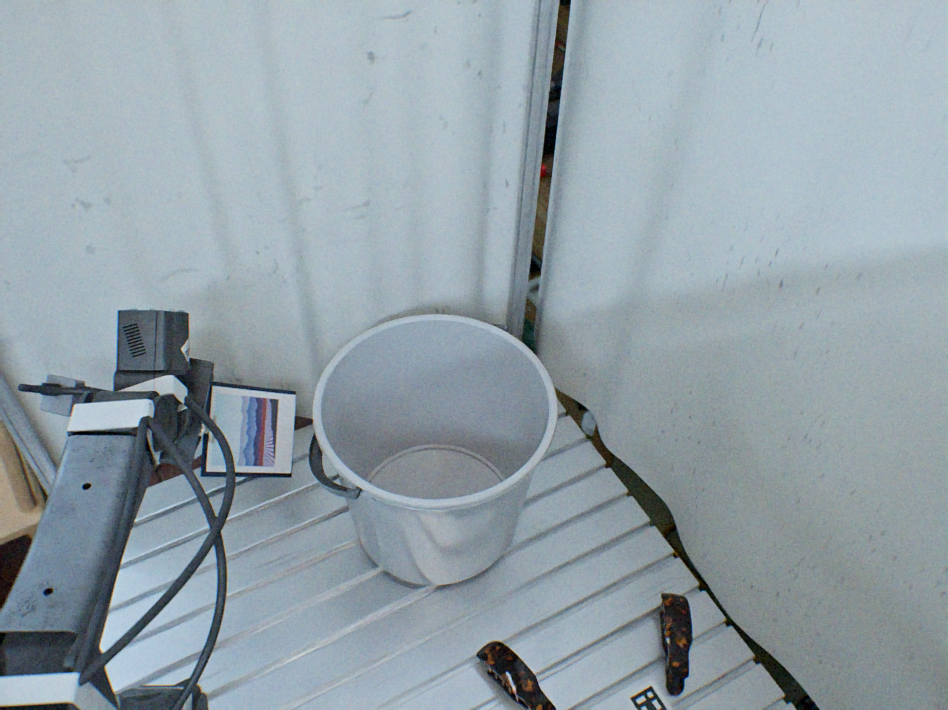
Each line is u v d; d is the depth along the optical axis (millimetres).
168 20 782
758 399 892
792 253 790
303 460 1208
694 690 1011
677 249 930
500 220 1202
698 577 1189
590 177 1019
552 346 1266
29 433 983
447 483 1185
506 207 1183
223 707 978
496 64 1016
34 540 635
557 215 1144
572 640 1046
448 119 1020
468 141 1055
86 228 886
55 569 617
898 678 859
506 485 903
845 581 869
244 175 938
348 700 988
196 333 1069
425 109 1002
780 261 810
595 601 1081
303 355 1157
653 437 1134
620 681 1020
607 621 1064
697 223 886
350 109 942
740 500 975
